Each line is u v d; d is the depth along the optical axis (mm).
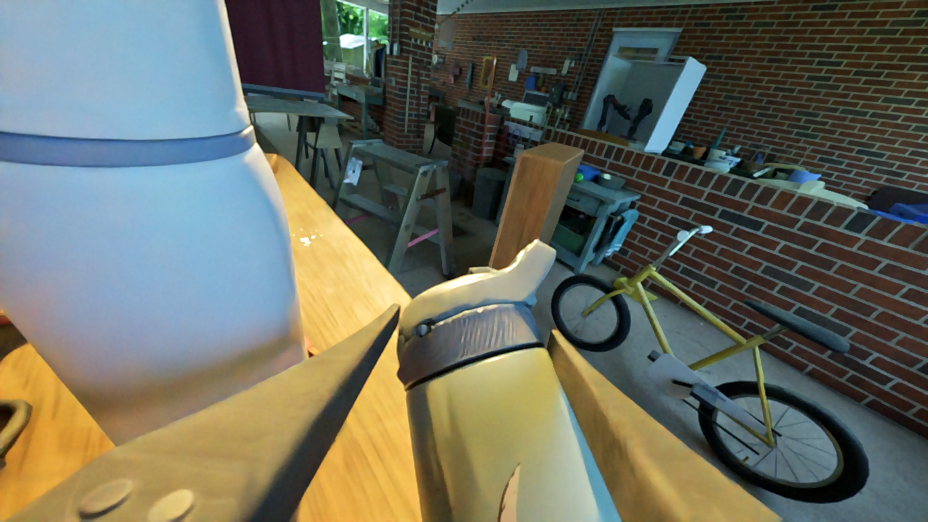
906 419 1417
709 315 1105
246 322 98
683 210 1906
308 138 4320
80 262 66
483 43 6656
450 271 1811
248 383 109
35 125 57
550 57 5541
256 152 95
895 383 1420
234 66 84
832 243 1474
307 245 358
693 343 1720
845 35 3101
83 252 66
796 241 1562
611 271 2324
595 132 2461
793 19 3329
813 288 1554
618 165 2147
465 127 2971
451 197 3077
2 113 55
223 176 81
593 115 3951
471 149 2968
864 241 1399
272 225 98
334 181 2994
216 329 91
